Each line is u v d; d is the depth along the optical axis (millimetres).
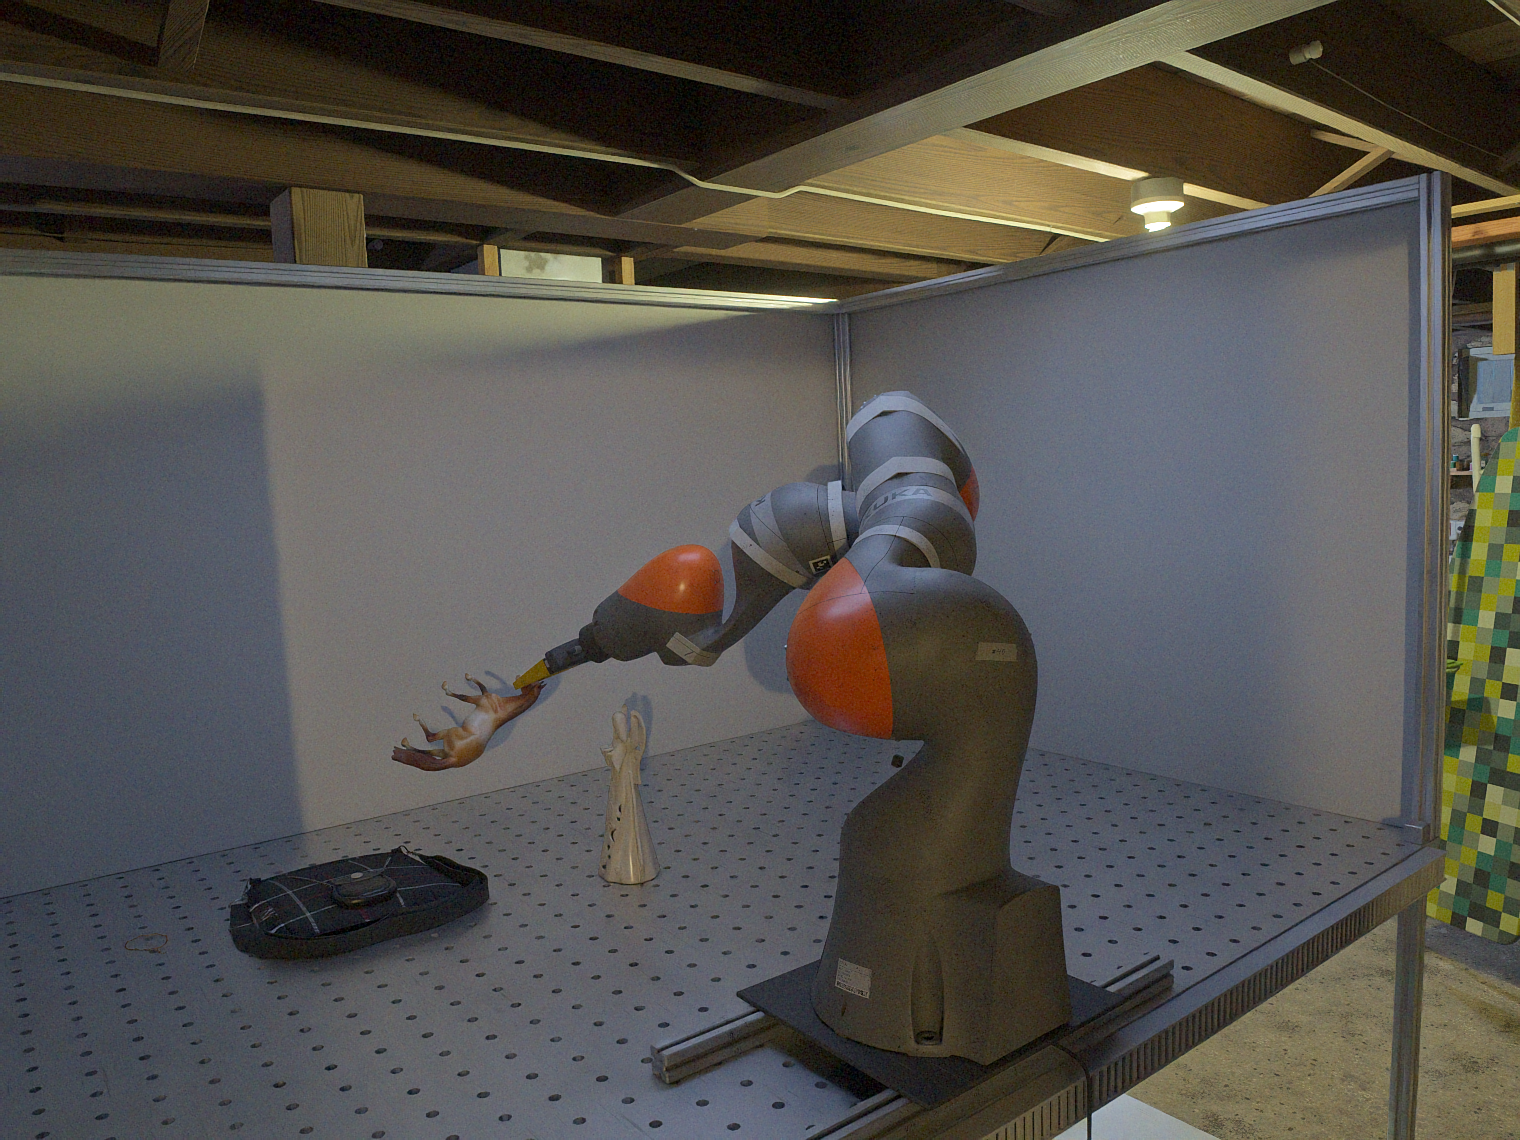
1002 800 1041
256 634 1803
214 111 1874
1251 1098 2421
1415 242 1538
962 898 1013
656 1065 1060
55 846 1640
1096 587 2044
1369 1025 2695
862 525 1266
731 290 4380
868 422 1358
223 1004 1244
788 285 4109
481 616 2042
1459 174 2369
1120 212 2971
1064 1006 1047
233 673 1785
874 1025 1030
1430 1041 2600
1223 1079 2504
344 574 1885
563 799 2007
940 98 1691
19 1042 1163
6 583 1584
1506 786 2810
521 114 1864
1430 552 1546
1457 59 2250
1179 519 1891
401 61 1729
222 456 1756
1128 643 2000
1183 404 1862
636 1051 1112
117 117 1781
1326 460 1676
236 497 1772
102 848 1680
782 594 1506
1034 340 2100
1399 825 1640
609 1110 1007
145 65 1501
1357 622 1663
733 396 2359
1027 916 1004
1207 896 1438
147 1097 1050
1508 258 3039
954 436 1409
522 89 1862
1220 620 1848
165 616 1718
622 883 1576
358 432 1886
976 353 2219
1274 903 1392
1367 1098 2388
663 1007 1203
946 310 2271
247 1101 1040
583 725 2185
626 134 1995
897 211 3006
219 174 1896
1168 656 1936
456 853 1736
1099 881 1500
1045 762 2101
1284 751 1778
